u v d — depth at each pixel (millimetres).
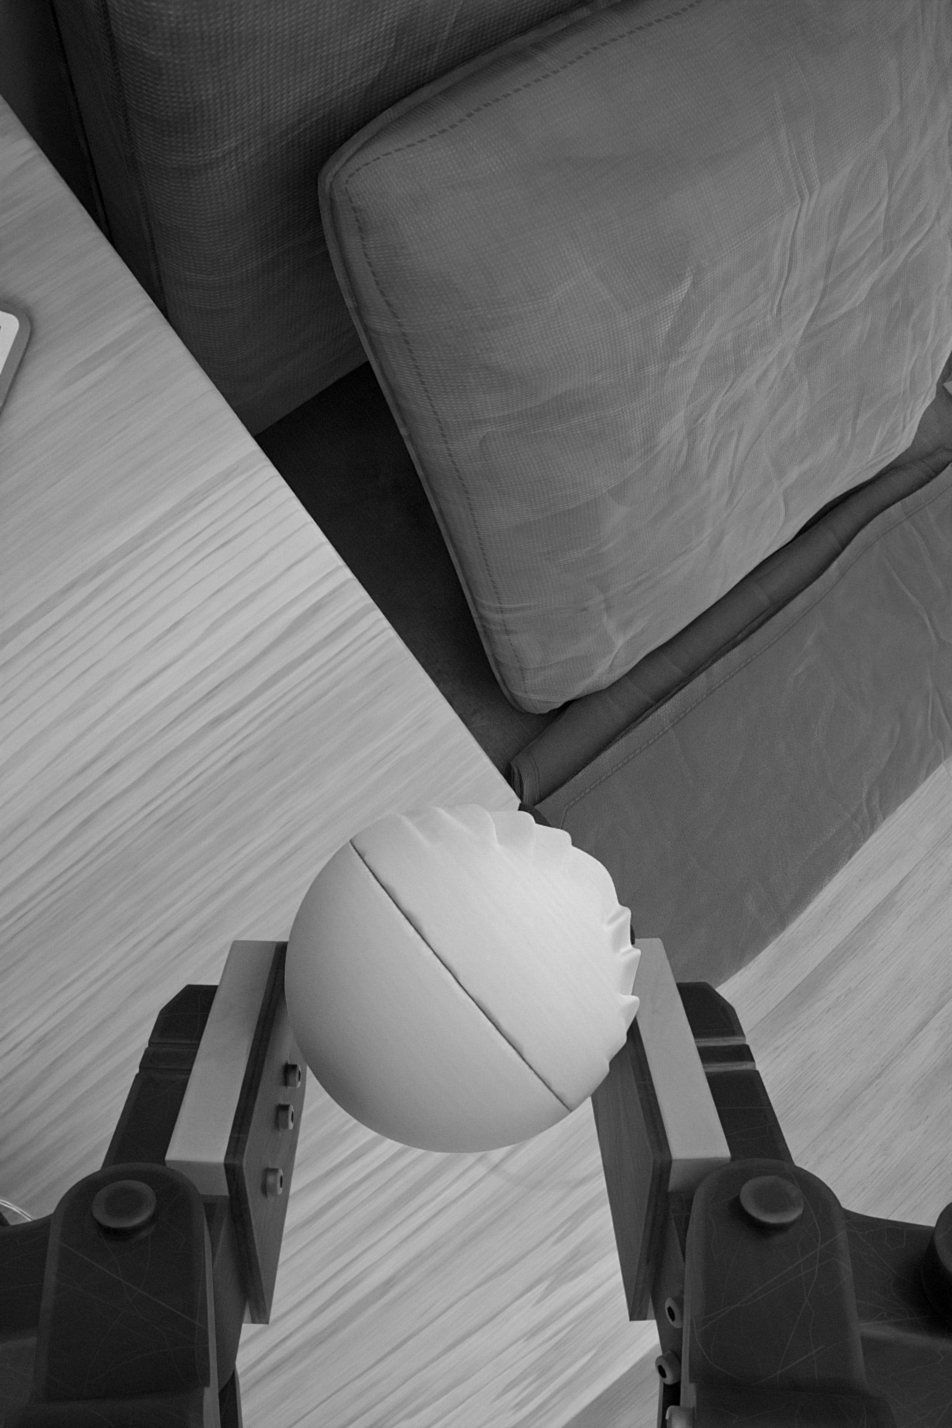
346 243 337
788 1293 68
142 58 263
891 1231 78
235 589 227
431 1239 238
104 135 325
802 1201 74
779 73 350
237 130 302
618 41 331
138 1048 220
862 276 460
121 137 305
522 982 85
